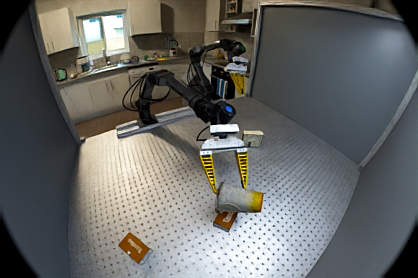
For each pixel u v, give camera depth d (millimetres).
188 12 2639
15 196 179
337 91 692
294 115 1033
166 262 337
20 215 172
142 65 2528
